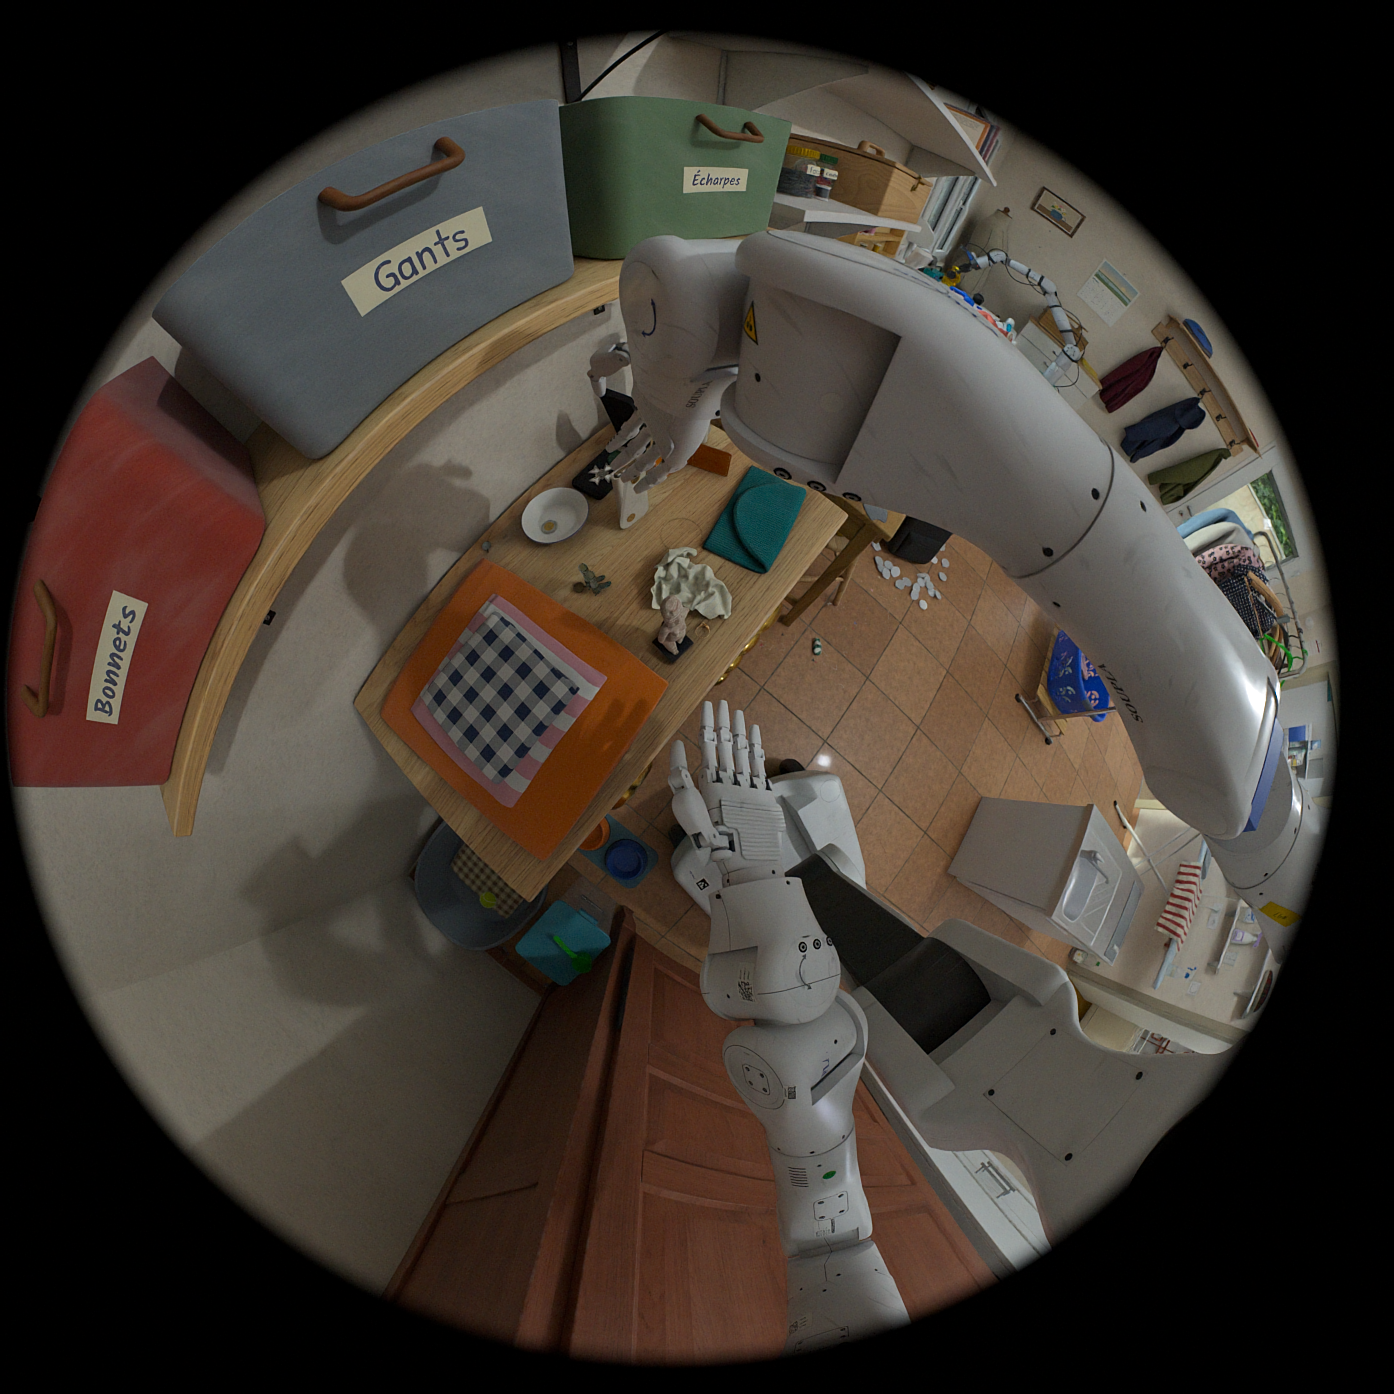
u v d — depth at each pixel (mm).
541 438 499
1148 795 1346
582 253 147
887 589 1470
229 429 109
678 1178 256
